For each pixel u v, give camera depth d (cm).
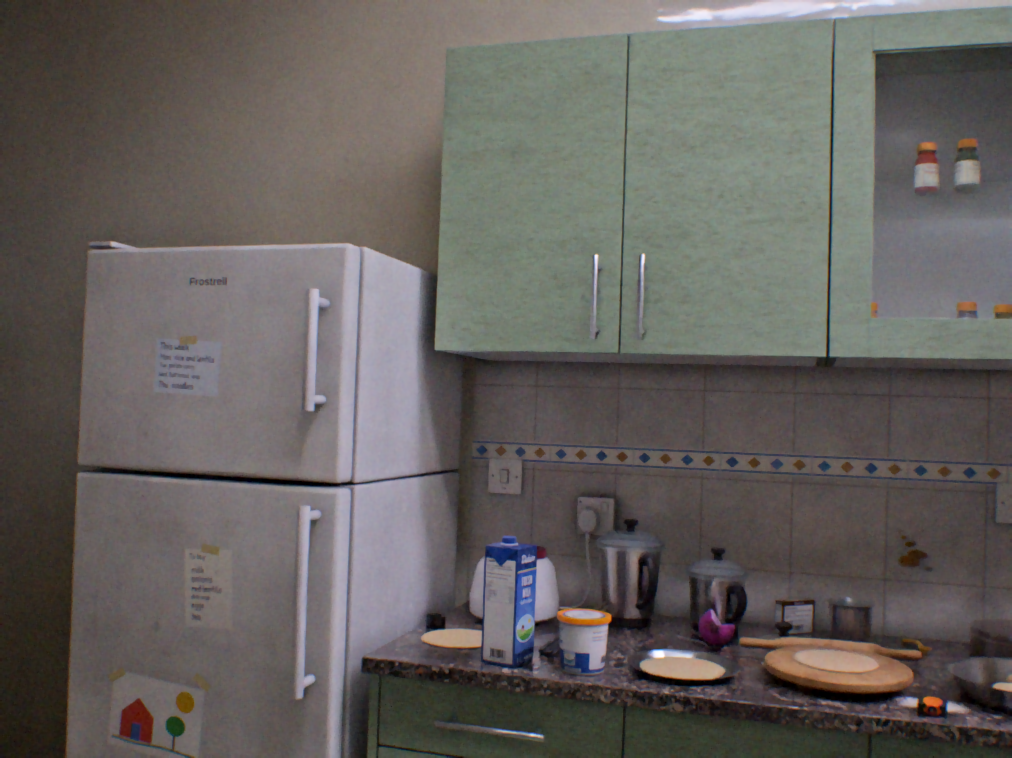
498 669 168.4
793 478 212.3
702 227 188.4
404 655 175.7
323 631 173.1
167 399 184.9
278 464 177.1
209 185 261.4
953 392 203.2
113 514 187.6
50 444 273.9
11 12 285.0
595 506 222.1
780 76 185.1
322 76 252.4
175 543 183.1
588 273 194.9
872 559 206.7
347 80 250.1
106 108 272.8
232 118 260.1
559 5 233.7
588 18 231.4
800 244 182.8
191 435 182.9
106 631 187.1
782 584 212.0
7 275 281.1
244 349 180.2
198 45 264.4
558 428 228.6
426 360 210.9
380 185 246.0
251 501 178.5
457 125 204.6
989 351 172.2
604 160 194.8
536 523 229.3
